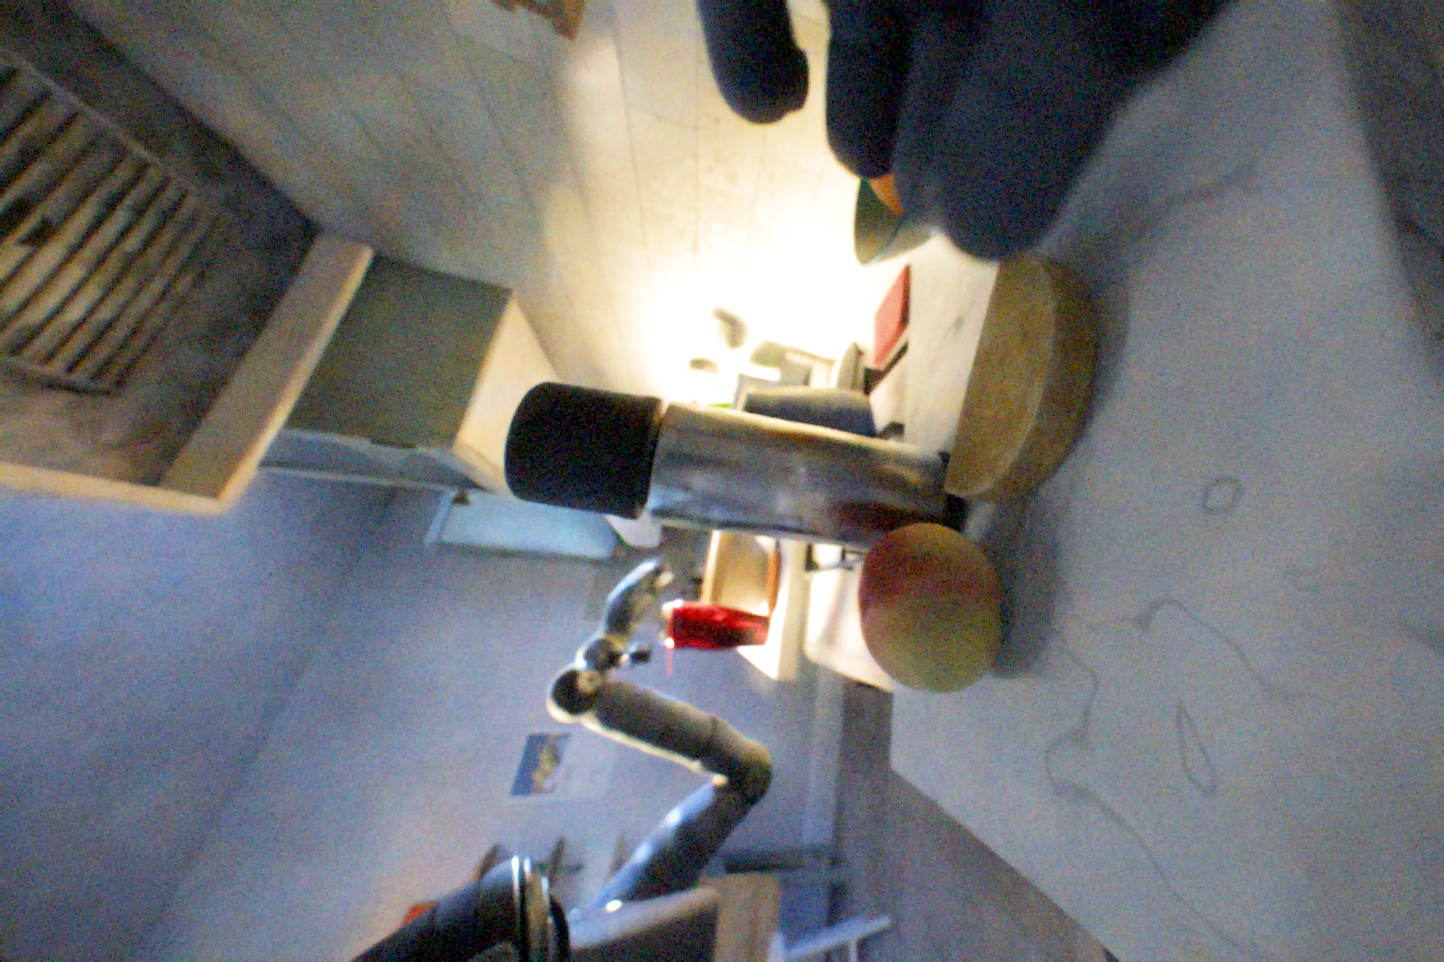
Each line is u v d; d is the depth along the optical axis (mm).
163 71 610
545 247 778
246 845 2260
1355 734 126
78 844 1846
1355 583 129
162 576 1787
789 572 885
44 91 524
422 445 780
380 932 2288
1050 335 217
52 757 1702
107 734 1798
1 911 1750
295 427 744
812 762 2941
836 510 290
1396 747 120
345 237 818
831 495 288
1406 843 118
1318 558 136
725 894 2318
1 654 1537
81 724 1731
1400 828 119
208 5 534
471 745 2509
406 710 2479
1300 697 136
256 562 2060
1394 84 159
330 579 2425
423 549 2672
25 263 521
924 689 238
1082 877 190
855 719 2820
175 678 1917
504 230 752
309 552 2276
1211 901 150
